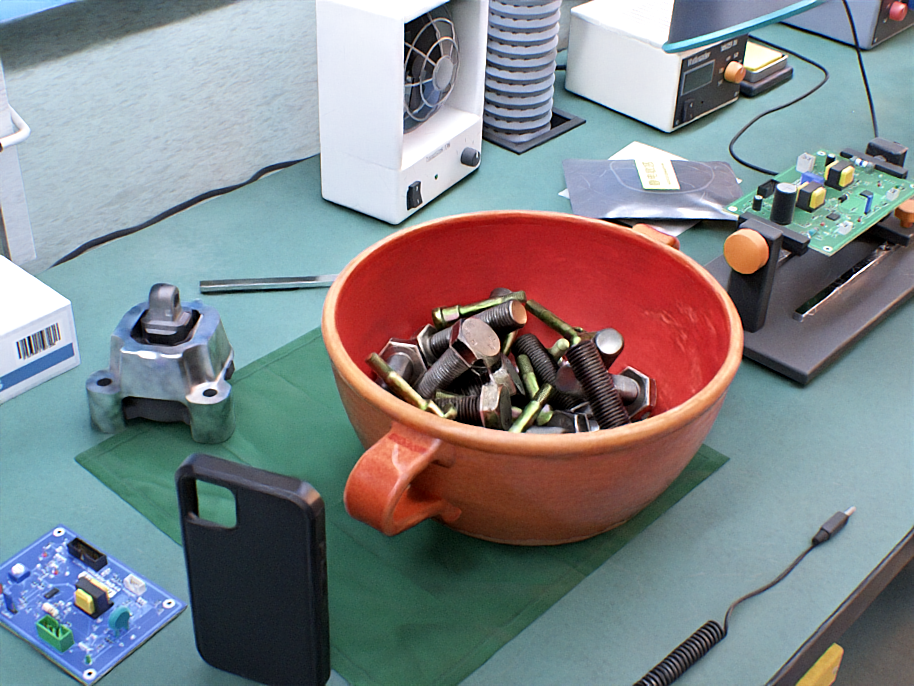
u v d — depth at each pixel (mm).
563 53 1554
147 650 782
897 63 1566
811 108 1451
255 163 1359
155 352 912
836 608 830
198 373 930
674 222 1228
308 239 1181
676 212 1204
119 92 1191
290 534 679
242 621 734
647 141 1369
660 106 1367
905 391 1023
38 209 1178
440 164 1224
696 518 895
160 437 944
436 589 829
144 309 953
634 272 964
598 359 866
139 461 922
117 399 930
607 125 1397
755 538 881
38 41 1105
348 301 897
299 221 1207
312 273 1134
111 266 1132
